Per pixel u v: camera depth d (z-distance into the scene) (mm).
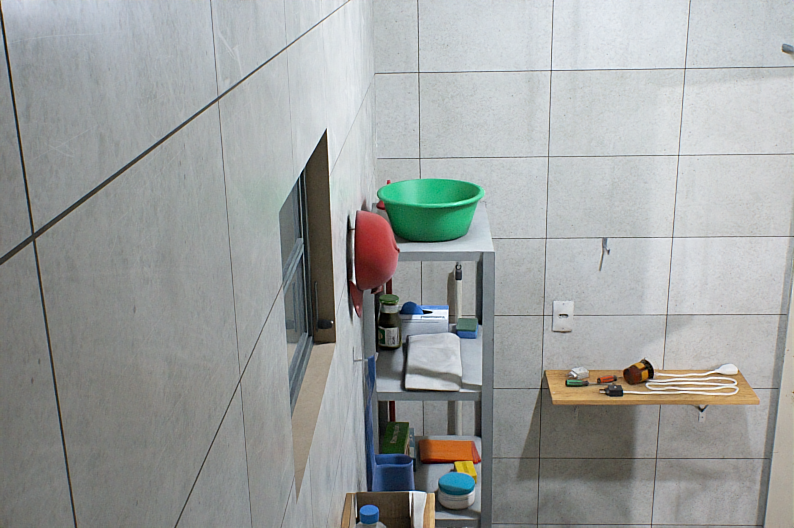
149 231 704
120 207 640
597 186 3392
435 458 3095
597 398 3388
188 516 808
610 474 3753
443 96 3314
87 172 580
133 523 663
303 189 1860
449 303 3555
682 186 3379
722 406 3641
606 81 3275
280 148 1296
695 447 3701
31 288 499
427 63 3281
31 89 501
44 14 518
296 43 1451
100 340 601
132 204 666
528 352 3604
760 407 3636
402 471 2466
